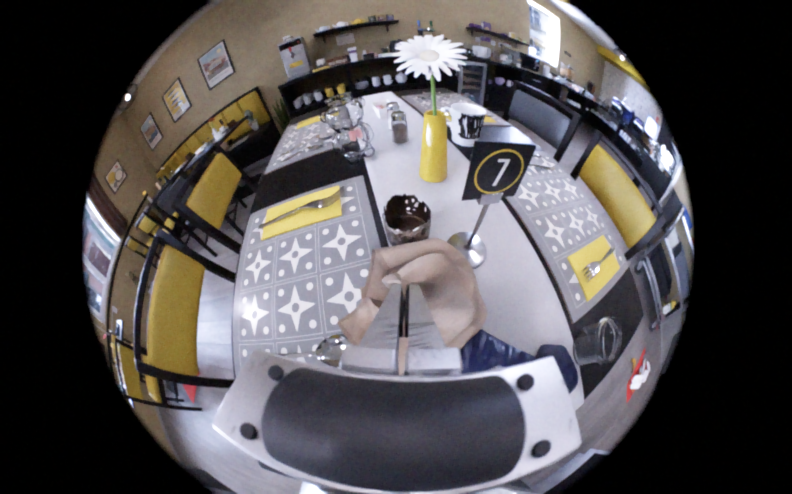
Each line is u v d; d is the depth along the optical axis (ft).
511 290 0.690
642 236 0.669
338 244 0.902
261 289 0.819
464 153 1.213
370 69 5.507
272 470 0.291
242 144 5.386
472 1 2.174
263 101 5.205
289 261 0.886
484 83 5.023
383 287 0.747
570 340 0.506
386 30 3.958
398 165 1.190
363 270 0.815
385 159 1.245
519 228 0.837
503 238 0.821
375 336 0.256
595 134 1.015
